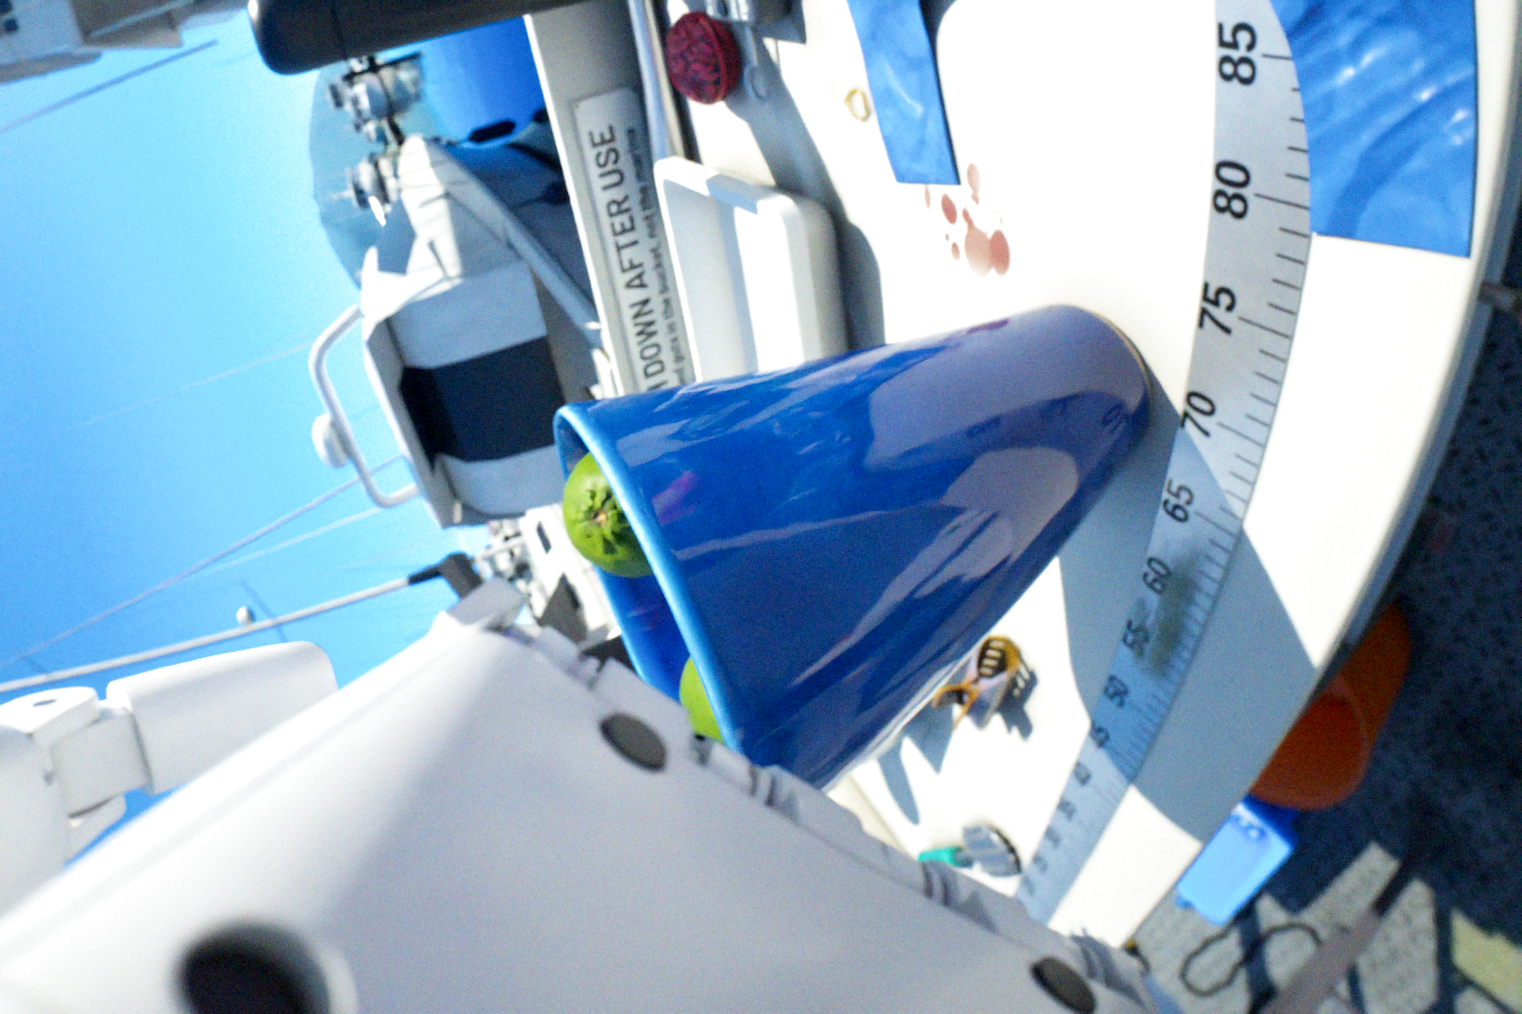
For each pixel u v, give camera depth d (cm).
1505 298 12.2
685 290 64.3
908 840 56.8
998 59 29.2
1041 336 25.6
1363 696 52.0
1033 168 29.1
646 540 18.7
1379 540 14.9
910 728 52.6
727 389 24.9
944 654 18.8
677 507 19.5
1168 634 24.7
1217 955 84.5
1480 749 43.9
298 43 48.2
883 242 42.3
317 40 48.5
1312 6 14.6
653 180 70.7
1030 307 31.3
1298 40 15.4
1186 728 23.6
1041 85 27.3
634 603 32.2
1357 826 60.3
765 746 16.0
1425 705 53.0
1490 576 46.5
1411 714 55.0
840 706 17.0
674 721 5.3
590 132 68.0
